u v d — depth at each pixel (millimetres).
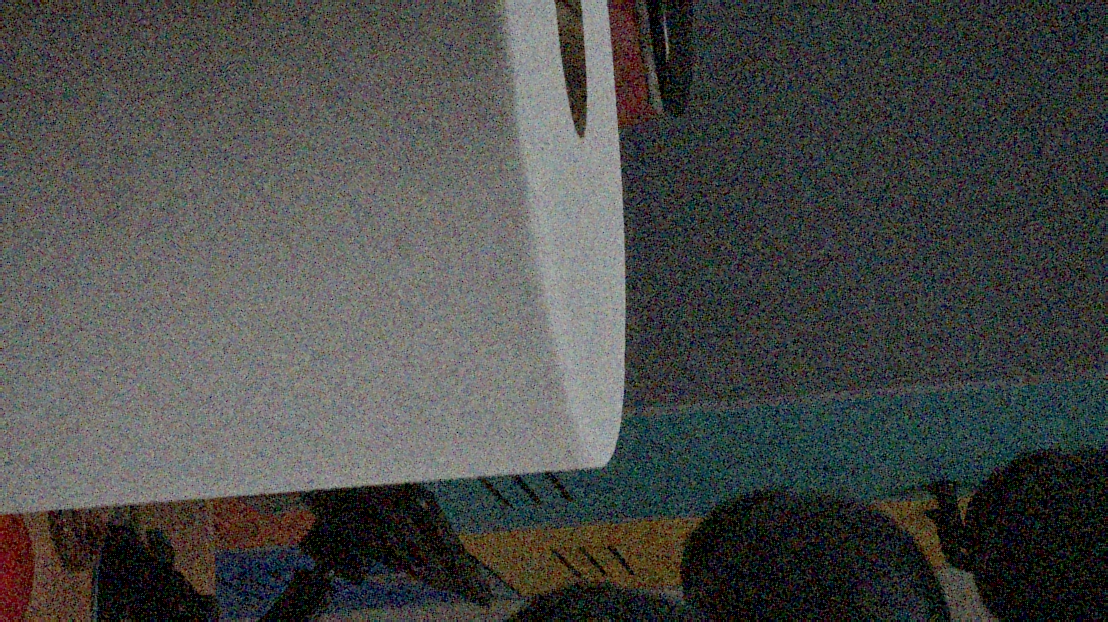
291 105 327
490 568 1524
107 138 331
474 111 326
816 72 1107
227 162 330
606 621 126
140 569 915
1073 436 1202
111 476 371
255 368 347
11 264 338
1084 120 1087
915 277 1081
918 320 1076
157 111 329
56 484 373
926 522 1443
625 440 1146
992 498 146
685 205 1101
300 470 372
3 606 626
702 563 144
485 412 355
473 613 1963
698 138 1107
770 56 1111
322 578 920
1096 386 1087
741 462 1218
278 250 335
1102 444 1227
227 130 329
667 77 879
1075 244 1075
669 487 1276
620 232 444
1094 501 139
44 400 353
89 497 381
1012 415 1141
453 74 325
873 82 1103
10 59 330
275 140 329
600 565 1527
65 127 331
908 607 137
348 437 361
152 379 349
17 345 345
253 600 1602
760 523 140
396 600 1642
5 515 632
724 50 1115
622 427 1116
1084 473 141
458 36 324
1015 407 1123
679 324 1089
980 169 1088
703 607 139
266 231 334
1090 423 1171
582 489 1267
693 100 1111
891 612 136
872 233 1088
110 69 329
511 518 1343
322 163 329
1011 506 143
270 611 917
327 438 361
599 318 396
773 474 1257
